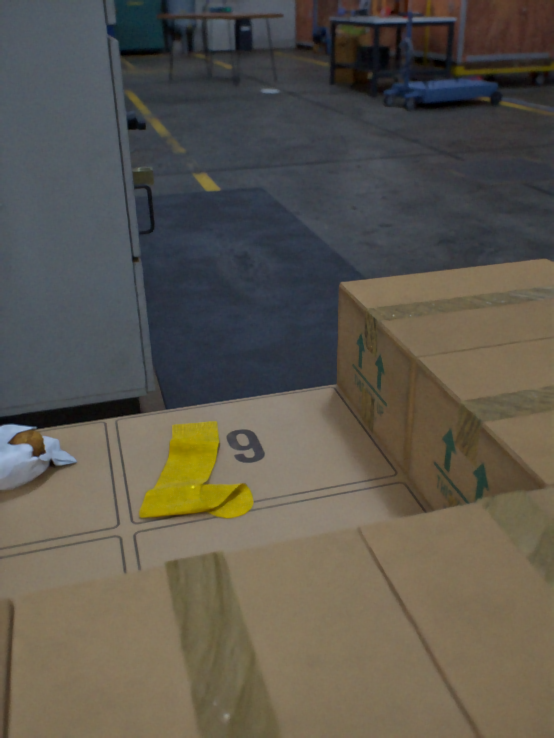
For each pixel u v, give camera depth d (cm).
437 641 53.1
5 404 165.7
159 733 46.8
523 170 431.5
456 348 96.6
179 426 115.9
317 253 298.4
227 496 98.2
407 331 101.7
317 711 48.0
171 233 327.0
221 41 1373.7
